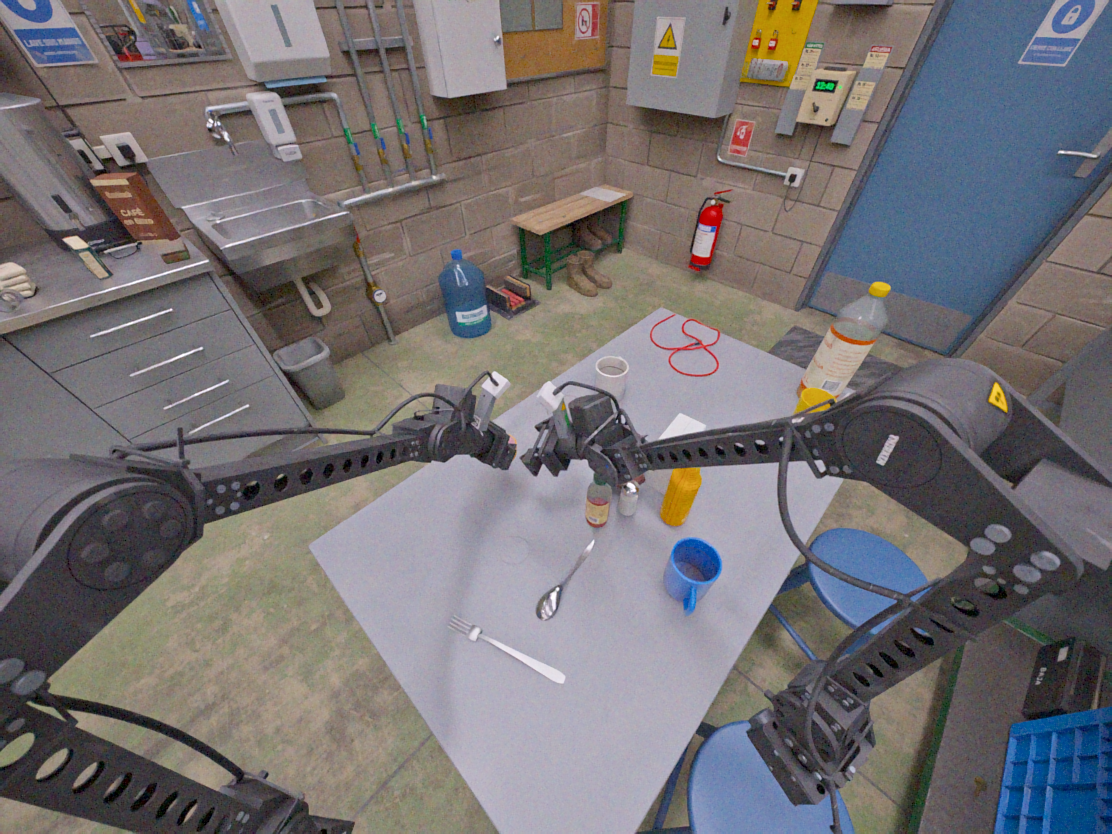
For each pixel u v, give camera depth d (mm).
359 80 1730
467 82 1949
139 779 272
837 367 938
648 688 619
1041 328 1980
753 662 1301
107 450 1345
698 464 464
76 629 206
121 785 289
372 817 1059
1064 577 207
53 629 198
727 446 412
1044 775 892
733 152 2473
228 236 1638
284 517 1666
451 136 2177
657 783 544
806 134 2196
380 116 1901
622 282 3003
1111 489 233
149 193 1276
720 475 890
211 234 1509
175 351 1344
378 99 1862
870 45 1865
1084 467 239
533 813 525
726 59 2082
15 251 1306
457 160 2270
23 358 1112
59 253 1295
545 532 798
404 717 1205
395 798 1084
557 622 684
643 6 2207
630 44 2546
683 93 2299
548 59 2341
